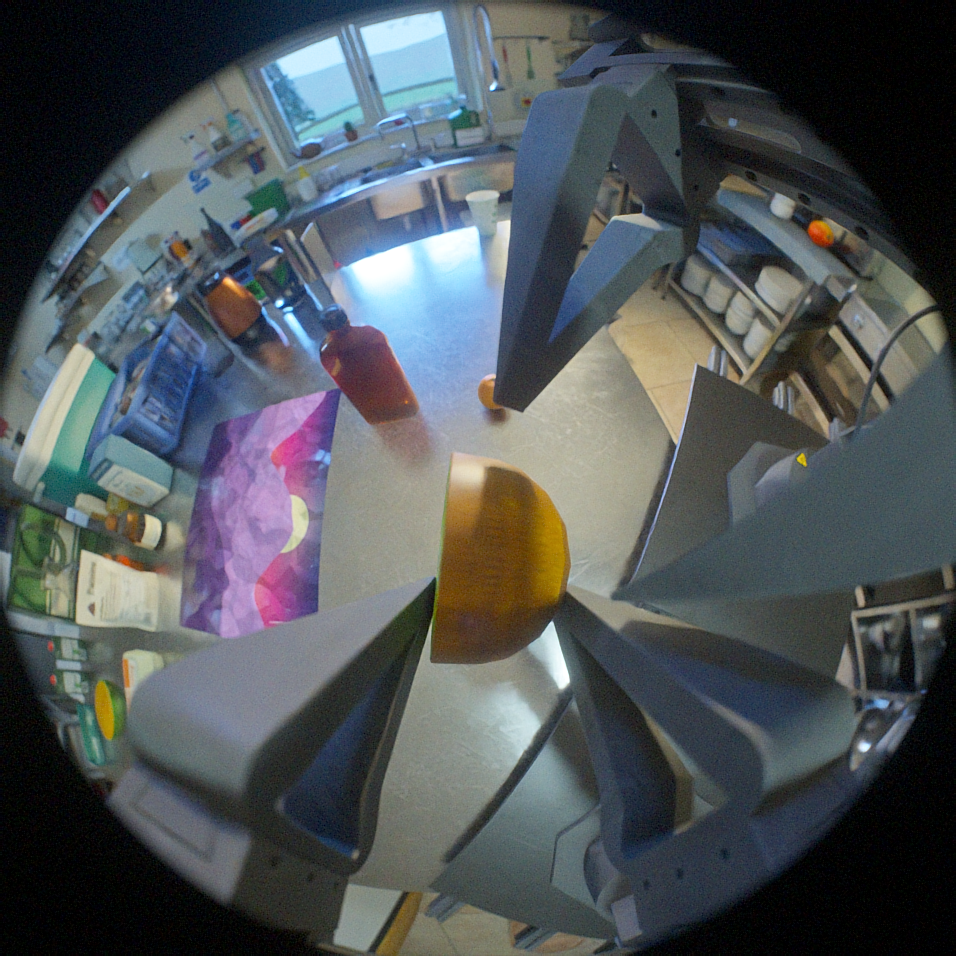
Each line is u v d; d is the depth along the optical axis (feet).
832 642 0.791
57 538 1.205
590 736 0.182
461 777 0.982
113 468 1.281
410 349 1.819
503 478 0.231
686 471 1.200
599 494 1.344
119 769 0.917
